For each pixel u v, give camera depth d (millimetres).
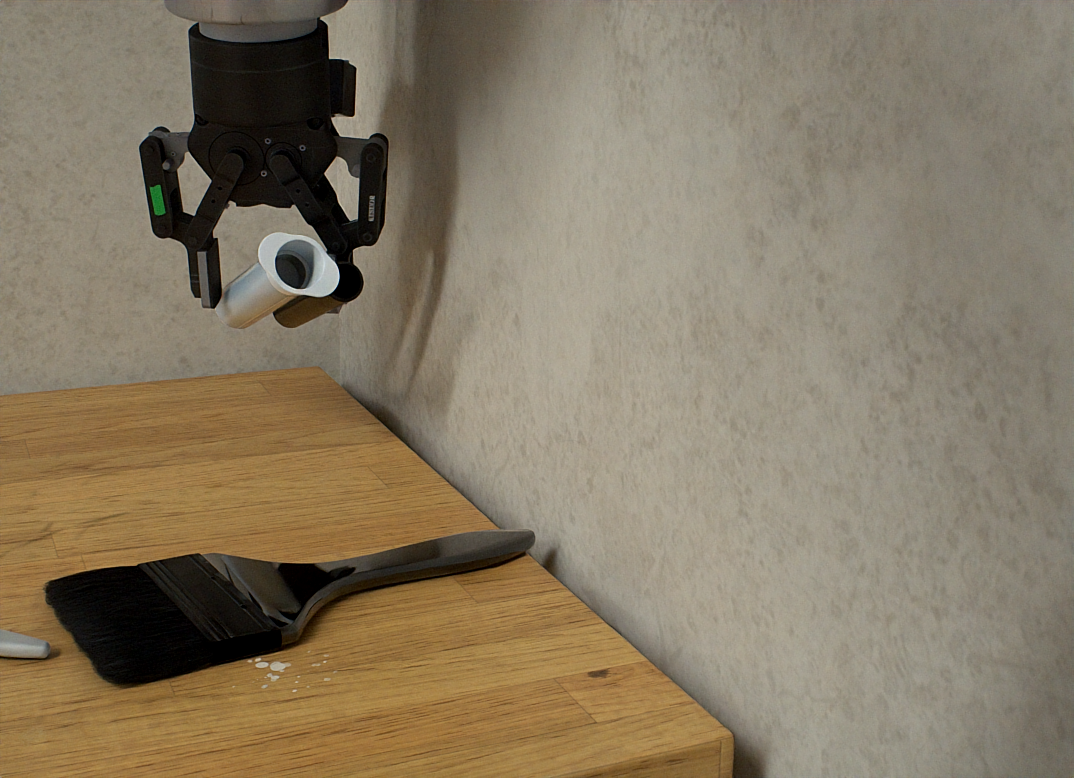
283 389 1011
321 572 677
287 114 763
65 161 969
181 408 958
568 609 674
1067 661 424
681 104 596
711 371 597
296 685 589
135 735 541
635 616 684
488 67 779
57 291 990
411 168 909
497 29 763
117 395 982
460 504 803
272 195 806
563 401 733
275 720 560
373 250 997
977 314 446
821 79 506
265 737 546
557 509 754
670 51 600
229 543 734
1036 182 416
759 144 547
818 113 510
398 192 936
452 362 875
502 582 701
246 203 809
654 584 663
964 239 447
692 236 599
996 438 443
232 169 789
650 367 645
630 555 682
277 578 668
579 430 719
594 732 563
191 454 867
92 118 970
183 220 820
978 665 461
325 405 977
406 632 643
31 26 935
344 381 1096
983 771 463
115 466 840
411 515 783
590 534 720
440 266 877
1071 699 423
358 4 979
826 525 532
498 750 546
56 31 943
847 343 509
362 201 807
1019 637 442
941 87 449
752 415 571
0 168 950
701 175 588
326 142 792
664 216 619
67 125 964
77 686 576
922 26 454
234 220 1035
